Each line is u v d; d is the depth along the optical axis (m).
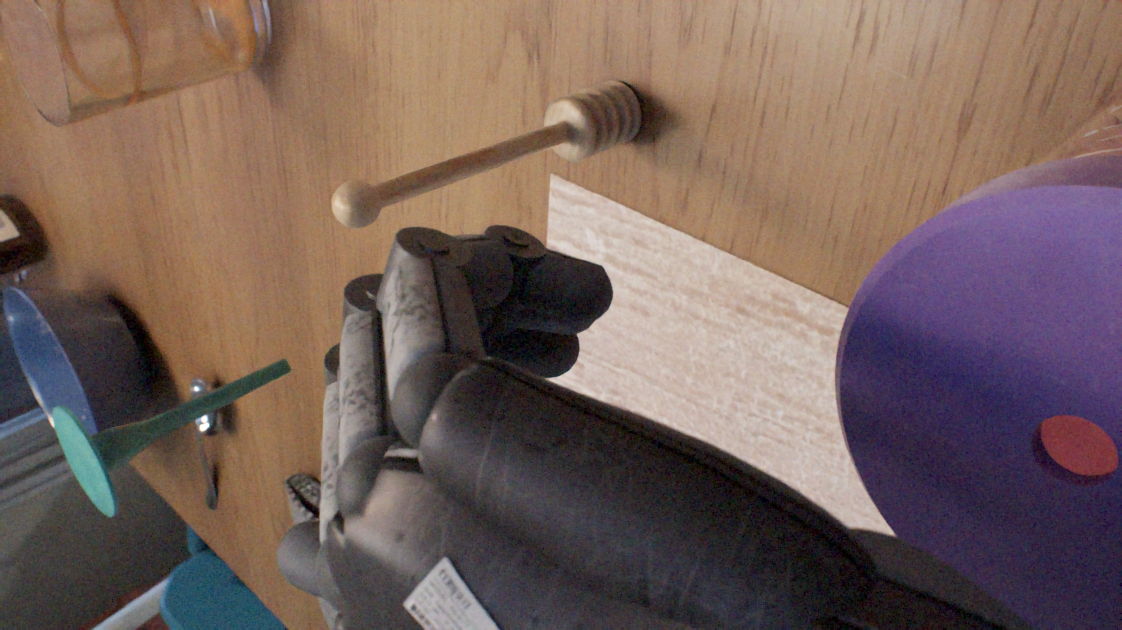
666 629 0.101
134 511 2.838
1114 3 0.201
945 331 0.137
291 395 0.577
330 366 0.164
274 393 0.594
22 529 2.579
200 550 1.335
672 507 0.100
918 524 0.154
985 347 0.134
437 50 0.361
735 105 0.278
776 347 0.300
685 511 0.100
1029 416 0.133
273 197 0.497
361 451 0.123
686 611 0.100
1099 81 0.209
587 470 0.103
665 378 0.341
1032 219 0.123
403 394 0.113
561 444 0.105
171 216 0.601
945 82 0.232
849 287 0.274
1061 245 0.121
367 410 0.129
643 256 0.325
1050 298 0.125
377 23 0.380
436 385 0.112
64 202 0.741
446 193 0.391
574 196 0.338
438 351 0.118
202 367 0.665
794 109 0.265
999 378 0.134
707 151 0.291
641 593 0.101
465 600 0.109
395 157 0.406
